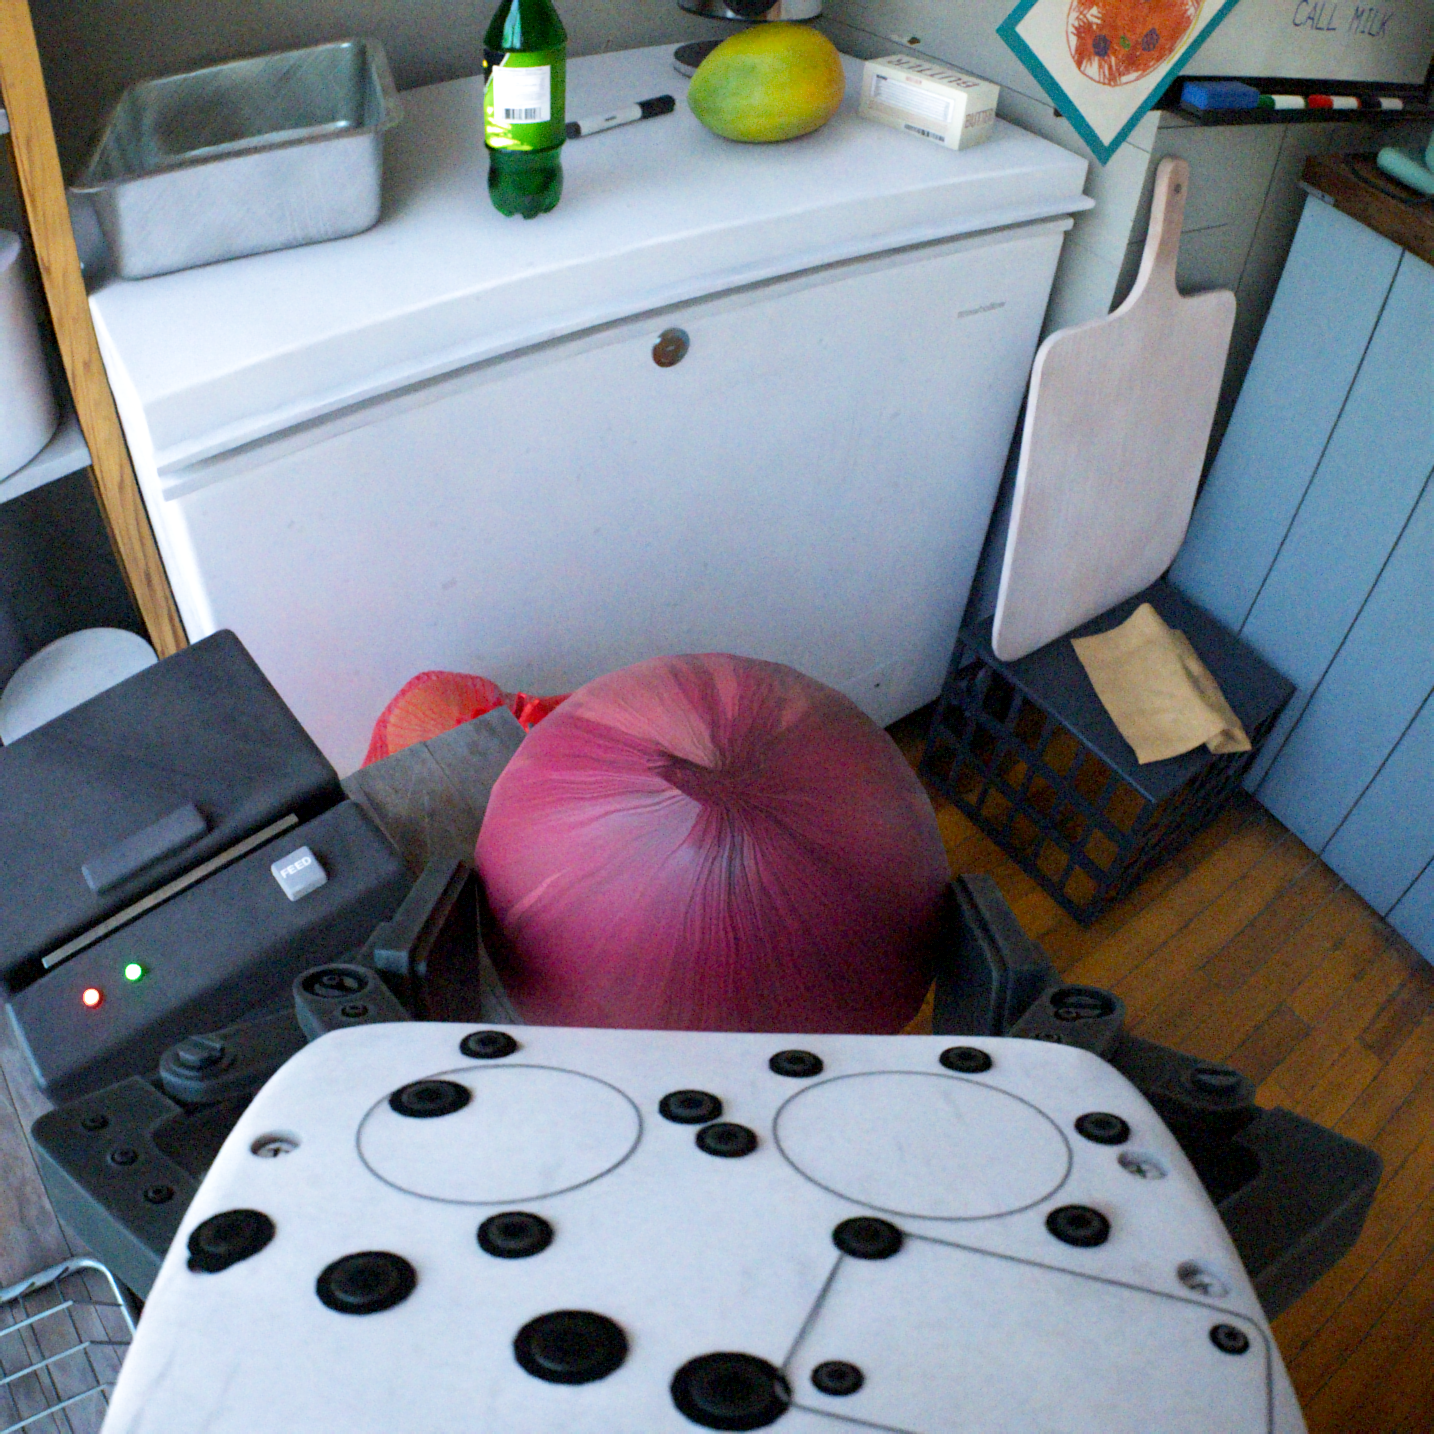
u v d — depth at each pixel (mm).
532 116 770
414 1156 97
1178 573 1591
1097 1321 78
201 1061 132
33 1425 279
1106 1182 98
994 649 1344
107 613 1366
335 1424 63
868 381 1105
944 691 1499
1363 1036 1368
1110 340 1142
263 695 339
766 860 162
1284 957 1450
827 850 166
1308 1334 1091
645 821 166
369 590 895
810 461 1134
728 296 922
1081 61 863
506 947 181
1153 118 1005
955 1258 85
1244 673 1418
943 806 1589
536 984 177
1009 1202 94
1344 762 1466
